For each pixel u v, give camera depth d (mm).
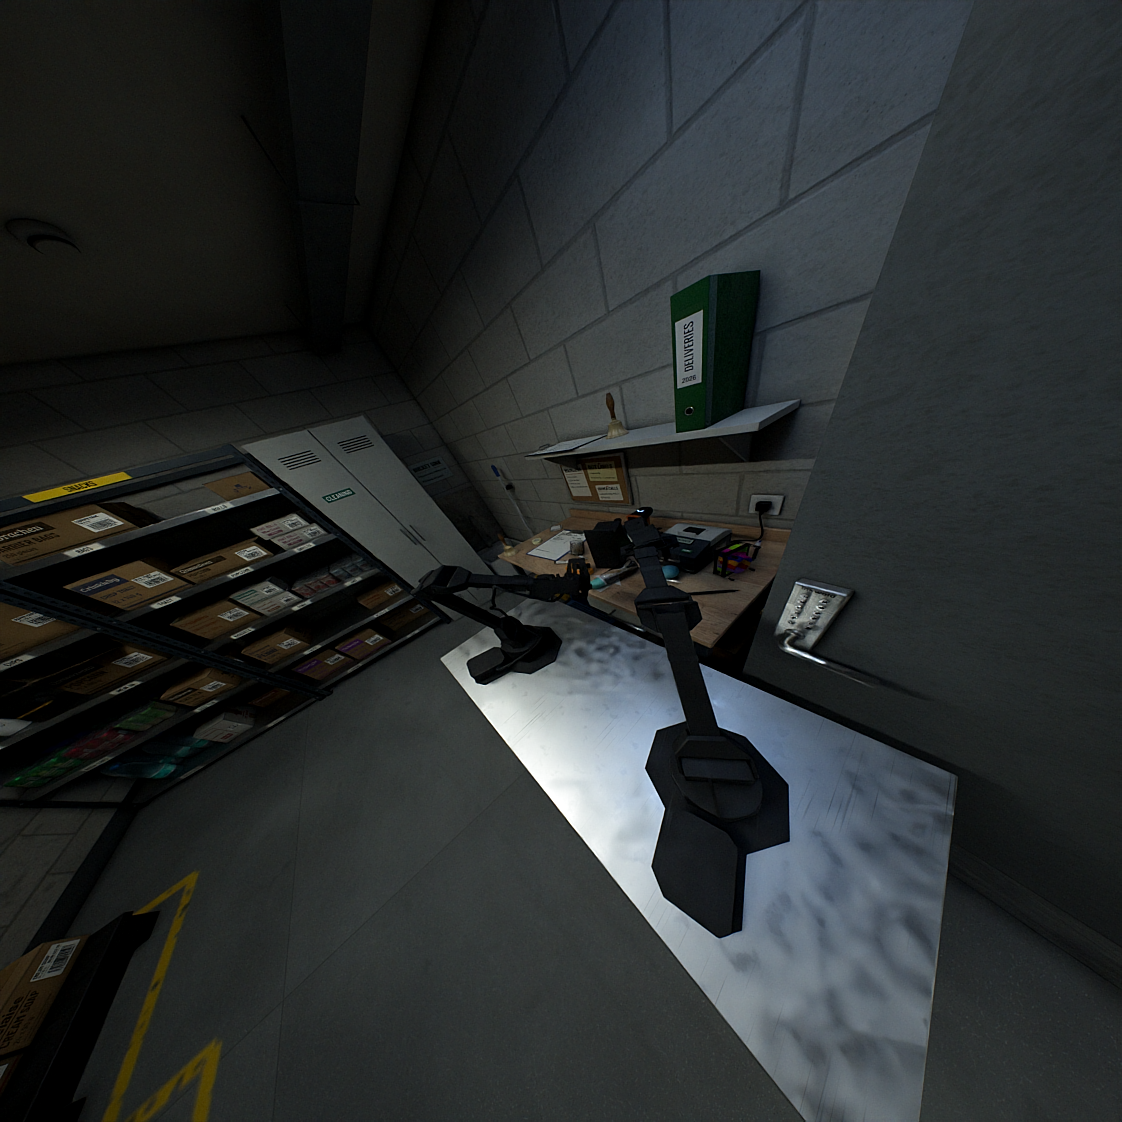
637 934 767
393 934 897
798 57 374
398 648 2270
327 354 1600
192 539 1582
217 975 929
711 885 338
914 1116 233
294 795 1411
